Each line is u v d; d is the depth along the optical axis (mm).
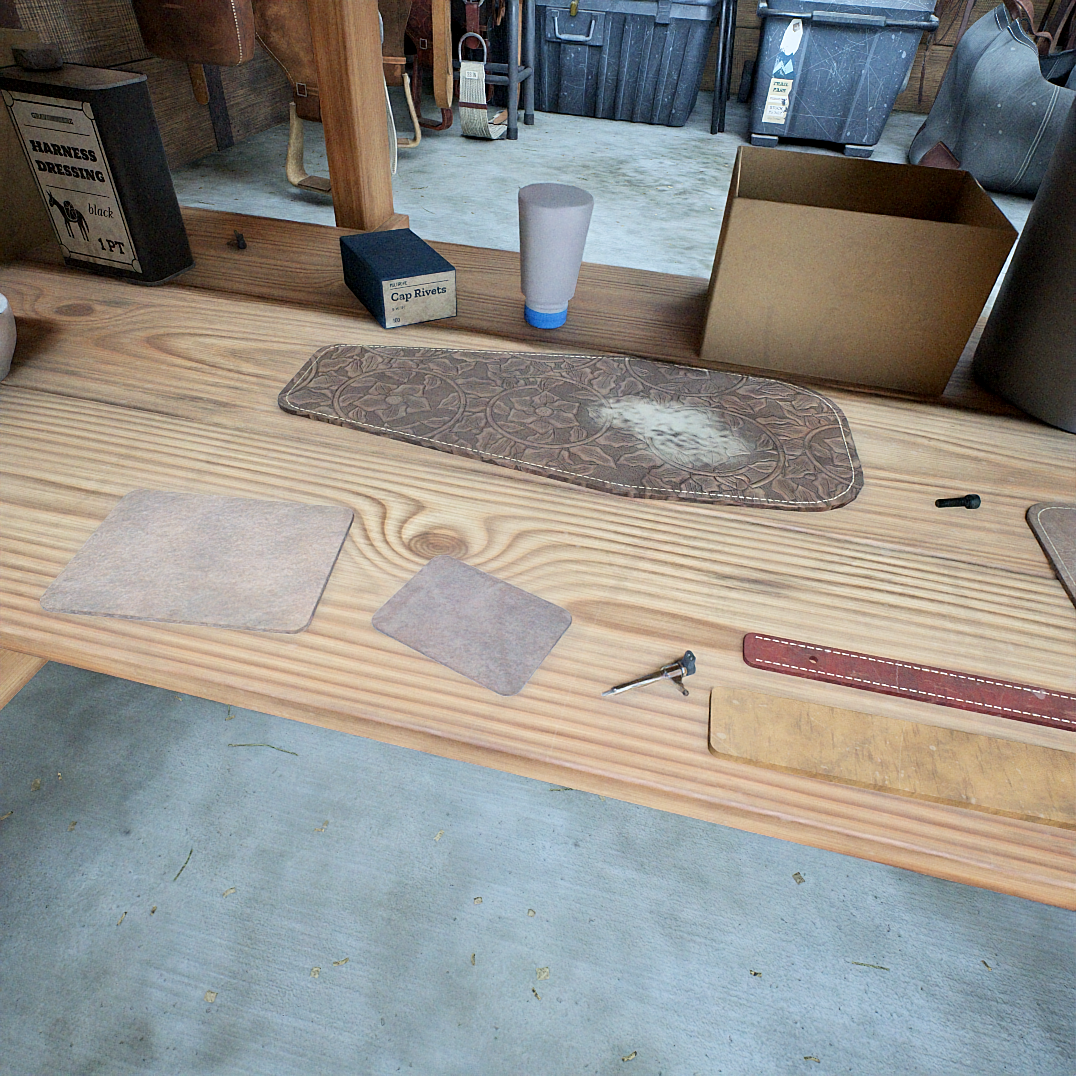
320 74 752
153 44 1505
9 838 579
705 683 357
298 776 633
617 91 2586
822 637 384
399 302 617
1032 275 540
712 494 465
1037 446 539
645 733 333
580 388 559
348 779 633
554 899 566
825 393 583
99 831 587
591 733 332
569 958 534
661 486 469
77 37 1573
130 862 570
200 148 2013
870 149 2402
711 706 340
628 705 345
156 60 1799
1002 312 578
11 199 686
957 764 323
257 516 428
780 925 560
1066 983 539
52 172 626
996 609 407
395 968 524
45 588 381
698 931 553
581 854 594
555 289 610
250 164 2006
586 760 321
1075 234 500
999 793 314
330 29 723
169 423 503
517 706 341
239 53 1483
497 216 1784
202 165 1976
